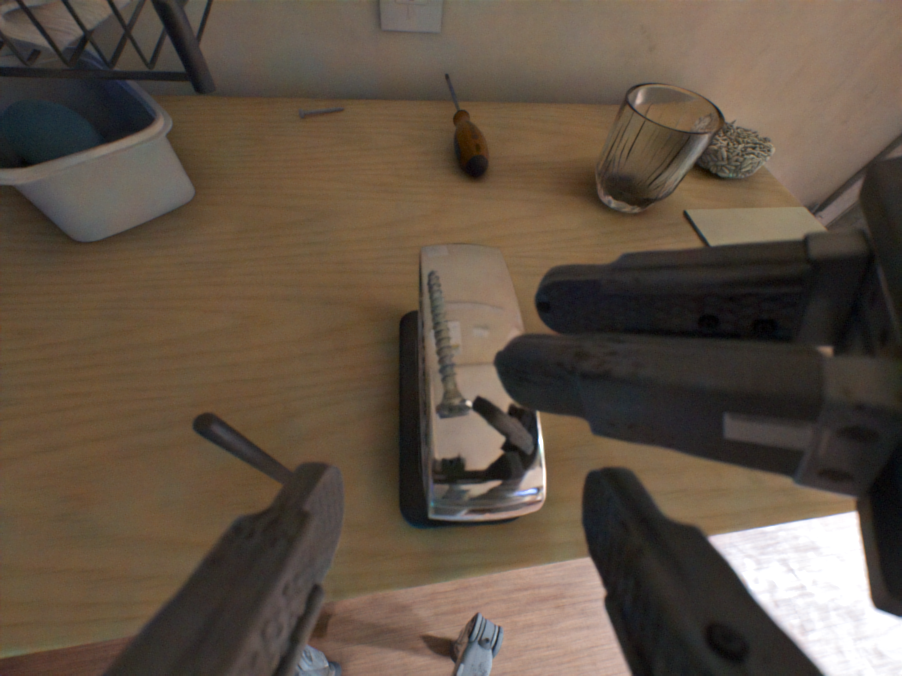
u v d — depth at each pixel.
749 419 0.075
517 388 0.115
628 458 0.237
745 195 0.408
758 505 0.229
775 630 0.055
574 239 0.345
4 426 0.216
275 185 0.350
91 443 0.215
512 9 0.410
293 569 0.079
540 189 0.382
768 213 0.388
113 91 0.337
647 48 0.463
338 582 0.190
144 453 0.214
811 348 0.073
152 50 0.398
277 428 0.229
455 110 0.452
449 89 0.436
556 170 0.402
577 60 0.463
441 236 0.332
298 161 0.372
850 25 0.472
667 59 0.477
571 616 0.932
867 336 0.084
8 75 0.190
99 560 0.186
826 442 0.068
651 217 0.373
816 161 0.657
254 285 0.285
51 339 0.247
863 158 0.666
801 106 0.560
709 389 0.075
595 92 0.500
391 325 0.276
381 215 0.340
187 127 0.387
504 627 0.908
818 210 0.758
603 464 0.234
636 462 0.236
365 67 0.438
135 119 0.346
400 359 0.248
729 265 0.098
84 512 0.196
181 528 0.196
